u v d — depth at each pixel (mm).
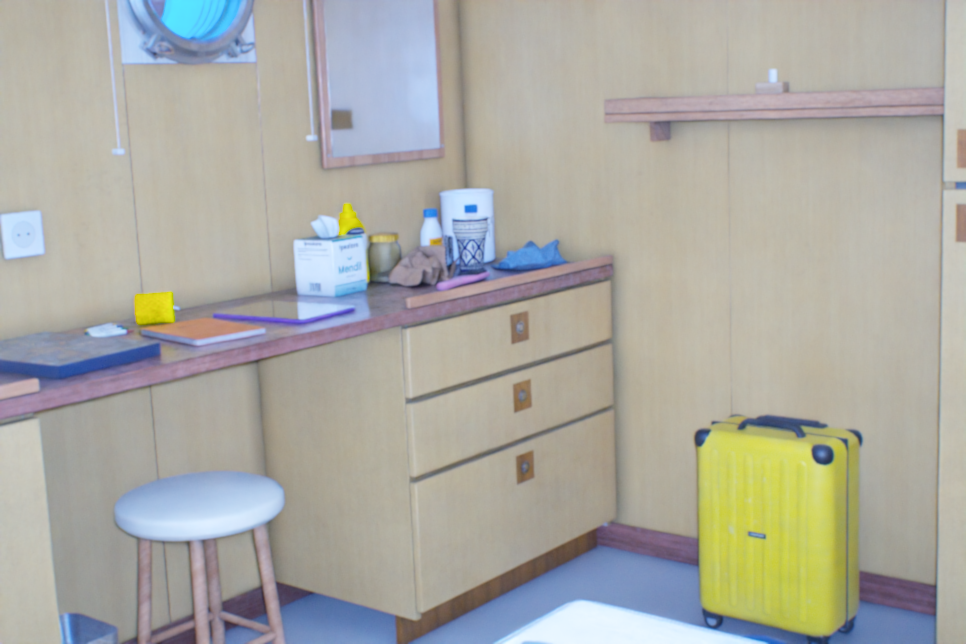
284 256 3109
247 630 3044
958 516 2440
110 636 2435
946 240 2375
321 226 2987
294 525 3075
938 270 2839
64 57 2618
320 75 3135
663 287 3271
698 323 3226
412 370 2779
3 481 2055
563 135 3385
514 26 3427
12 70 2532
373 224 3334
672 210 3222
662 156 3215
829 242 2983
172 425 2890
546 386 3157
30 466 2090
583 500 3315
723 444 2826
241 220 3000
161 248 2833
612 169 3310
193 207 2892
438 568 2892
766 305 3105
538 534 3175
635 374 3363
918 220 2849
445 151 3529
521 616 3058
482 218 3211
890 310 2919
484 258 3417
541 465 3164
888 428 2965
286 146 3089
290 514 3078
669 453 3336
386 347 2803
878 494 3004
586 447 3308
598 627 1678
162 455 2874
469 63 3537
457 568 2944
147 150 2787
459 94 3556
